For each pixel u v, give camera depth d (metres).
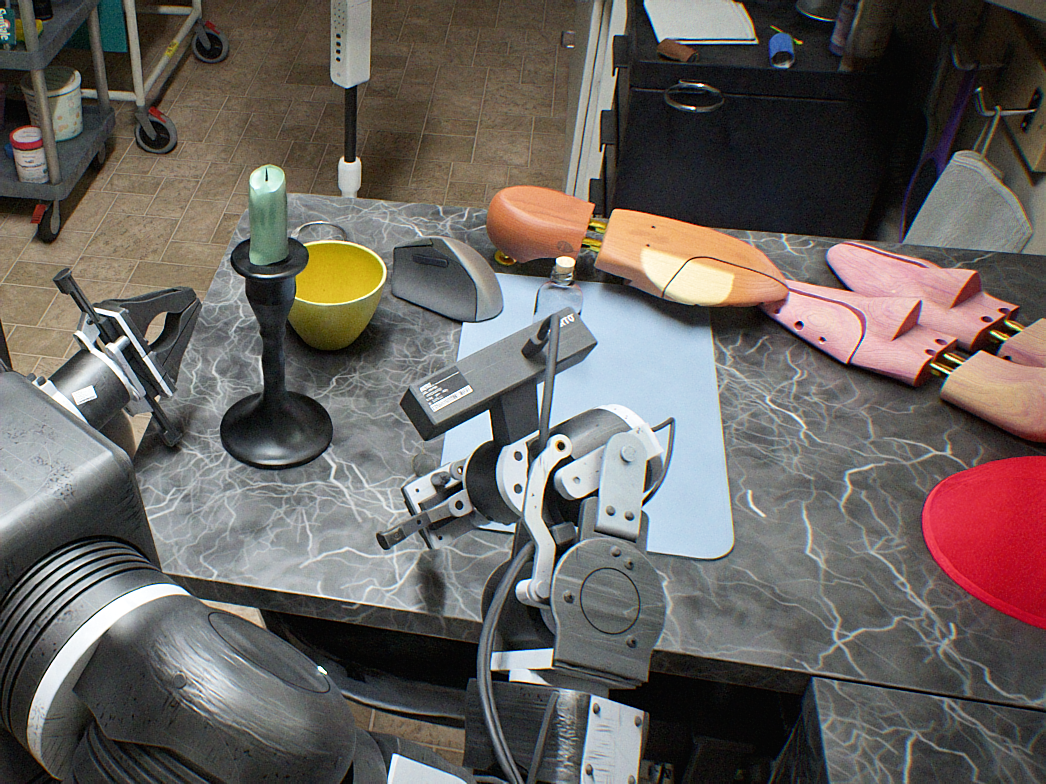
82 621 0.489
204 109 3.497
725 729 0.879
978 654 0.779
